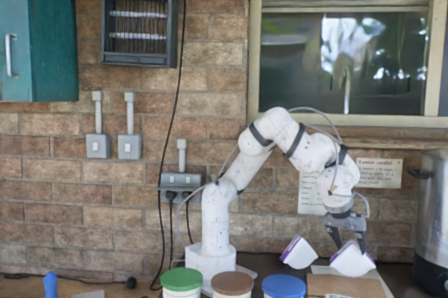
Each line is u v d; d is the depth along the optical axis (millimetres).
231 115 1342
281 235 1374
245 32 1297
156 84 1358
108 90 1385
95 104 1369
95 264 1475
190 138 1371
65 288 1388
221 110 1340
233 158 1359
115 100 1381
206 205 1109
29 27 1107
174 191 1331
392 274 1216
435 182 1065
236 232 1390
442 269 1061
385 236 1329
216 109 1342
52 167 1446
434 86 1336
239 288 893
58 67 1258
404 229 1318
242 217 1380
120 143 1357
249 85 1406
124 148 1358
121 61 1260
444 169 1039
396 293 1099
